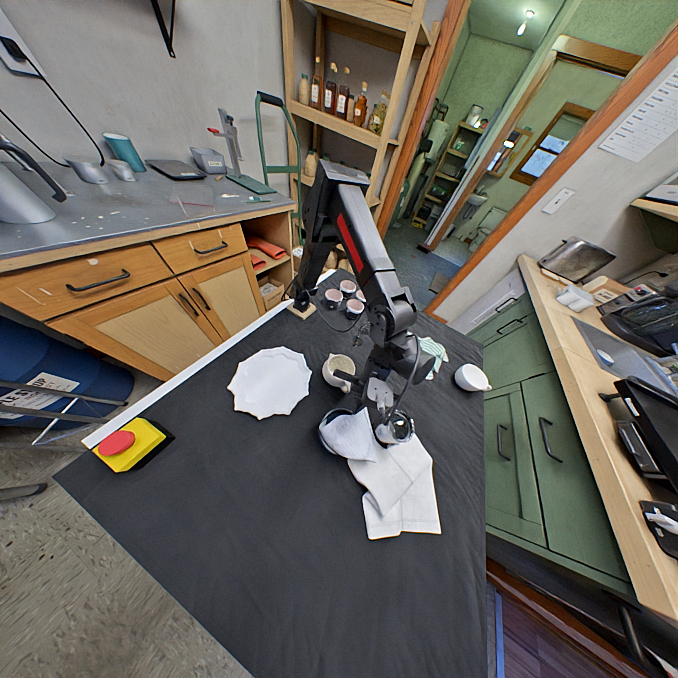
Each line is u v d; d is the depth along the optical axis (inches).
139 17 23.90
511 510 19.30
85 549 25.62
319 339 23.52
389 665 10.44
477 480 17.74
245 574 11.13
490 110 116.54
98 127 25.64
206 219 25.33
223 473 13.63
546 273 41.45
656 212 32.24
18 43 19.00
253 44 33.98
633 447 14.44
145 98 27.53
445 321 75.86
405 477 15.51
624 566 11.94
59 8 20.02
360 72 42.93
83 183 23.00
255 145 43.35
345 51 41.98
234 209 28.61
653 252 38.83
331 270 34.32
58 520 26.51
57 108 22.71
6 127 20.97
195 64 29.69
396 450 17.43
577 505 15.26
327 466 15.47
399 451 17.43
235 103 36.33
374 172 43.16
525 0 72.61
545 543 15.67
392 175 51.72
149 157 30.92
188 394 16.19
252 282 40.11
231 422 15.71
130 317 24.84
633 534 11.83
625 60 59.91
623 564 12.01
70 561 24.80
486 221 147.53
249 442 15.16
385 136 38.04
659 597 10.08
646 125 30.74
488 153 87.12
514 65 102.97
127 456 11.52
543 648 30.39
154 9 24.36
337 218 10.37
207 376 17.49
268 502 13.28
